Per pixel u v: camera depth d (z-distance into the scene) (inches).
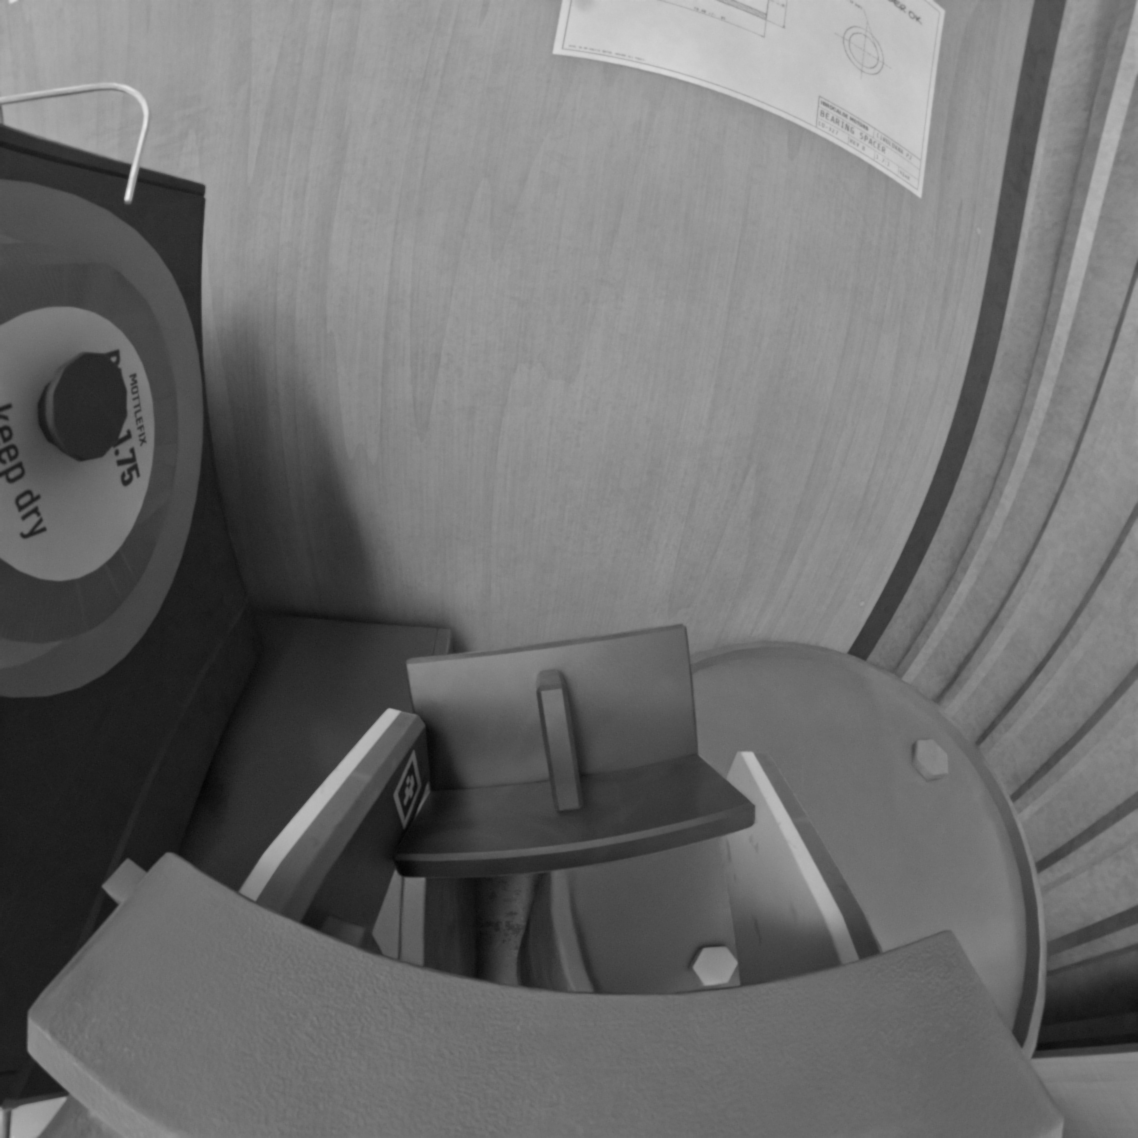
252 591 18.60
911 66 6.12
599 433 16.38
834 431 16.89
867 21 5.28
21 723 3.45
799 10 5.57
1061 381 12.91
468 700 4.00
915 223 10.84
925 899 9.04
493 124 9.17
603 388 15.39
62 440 2.83
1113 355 8.77
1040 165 8.69
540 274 12.79
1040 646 15.64
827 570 21.40
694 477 17.75
